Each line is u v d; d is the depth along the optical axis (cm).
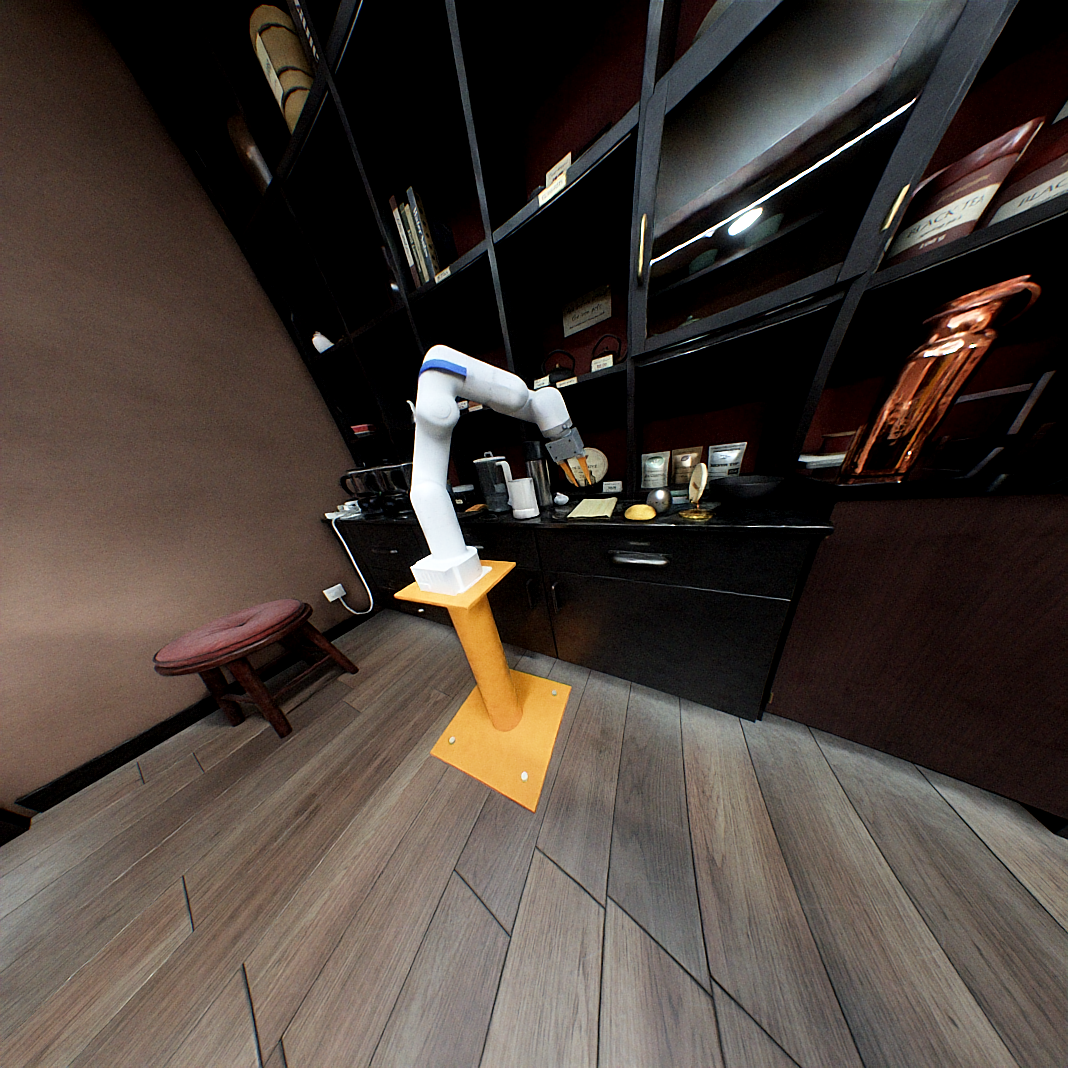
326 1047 49.2
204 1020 53.9
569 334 94.1
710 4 64.2
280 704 107.9
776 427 72.3
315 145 85.7
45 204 87.3
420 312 94.3
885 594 50.3
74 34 95.7
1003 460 45.4
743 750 71.8
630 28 68.8
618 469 107.7
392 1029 48.9
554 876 56.9
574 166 60.3
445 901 56.7
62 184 89.5
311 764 84.1
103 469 89.2
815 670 62.2
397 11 69.5
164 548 97.8
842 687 61.4
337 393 135.8
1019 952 50.7
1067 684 47.5
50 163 88.9
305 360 127.0
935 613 48.9
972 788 65.3
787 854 57.0
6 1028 59.8
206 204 108.2
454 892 57.3
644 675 80.8
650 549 60.8
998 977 49.1
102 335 90.1
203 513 104.0
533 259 78.8
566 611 83.9
